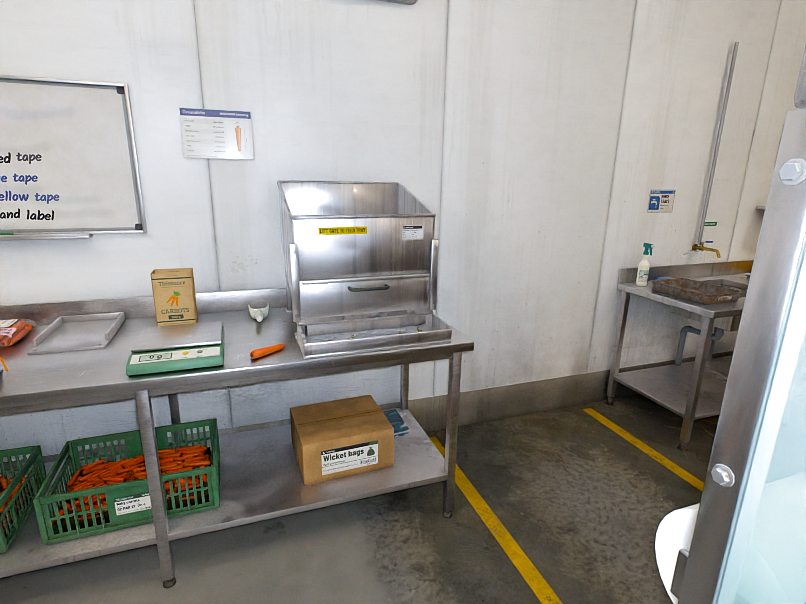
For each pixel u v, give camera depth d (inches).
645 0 104.65
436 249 78.40
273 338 75.77
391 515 86.80
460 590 71.46
